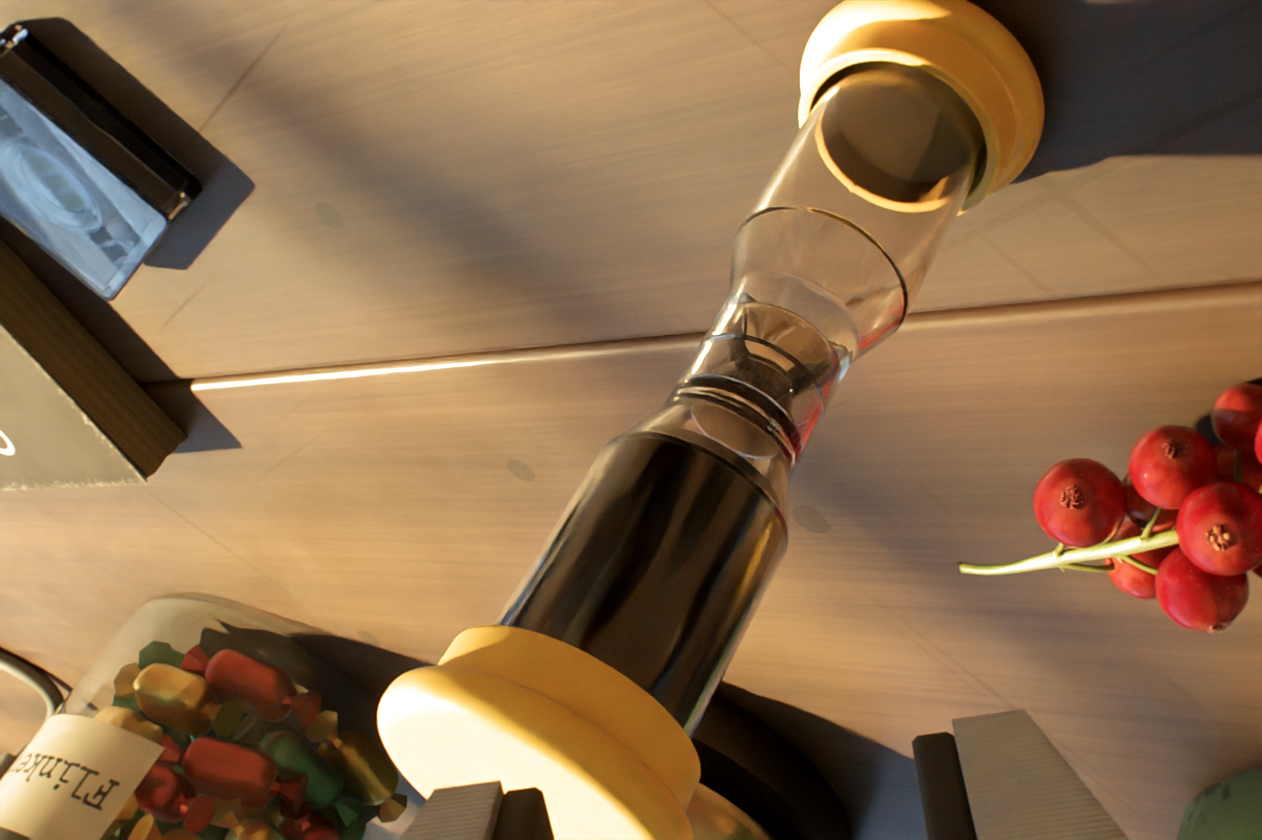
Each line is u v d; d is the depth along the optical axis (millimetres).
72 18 243
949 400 216
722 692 313
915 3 165
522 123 214
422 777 131
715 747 306
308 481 327
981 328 203
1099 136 172
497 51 205
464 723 117
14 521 429
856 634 273
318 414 303
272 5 219
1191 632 230
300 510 340
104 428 322
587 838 123
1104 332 194
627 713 119
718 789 312
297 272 268
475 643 124
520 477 286
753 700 309
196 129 250
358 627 374
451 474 297
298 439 315
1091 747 266
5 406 335
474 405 274
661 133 203
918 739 71
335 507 330
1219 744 248
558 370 254
